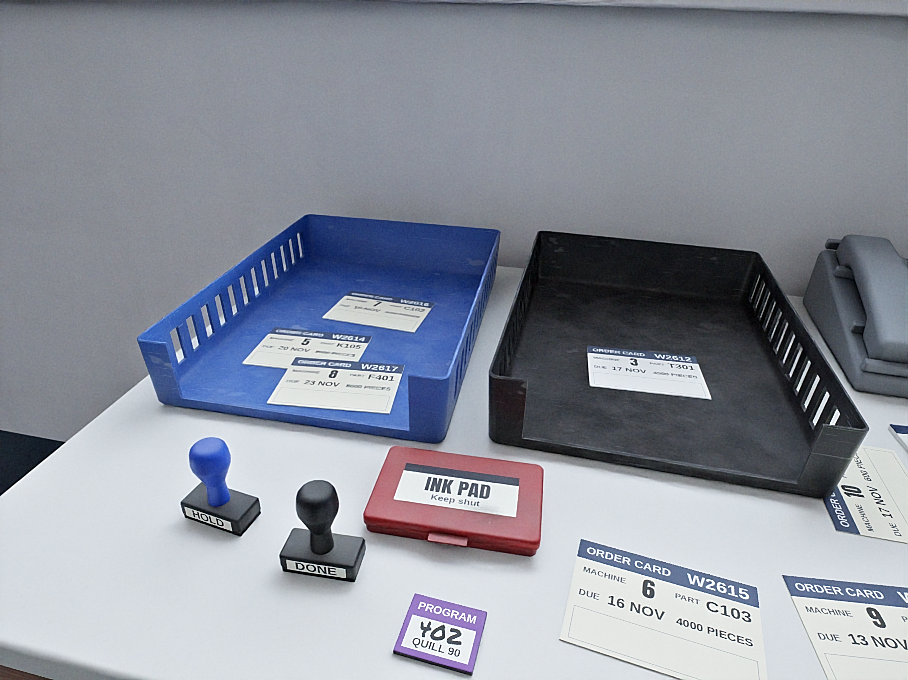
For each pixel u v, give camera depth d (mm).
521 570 351
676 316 650
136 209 887
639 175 713
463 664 295
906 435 469
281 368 537
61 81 814
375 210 807
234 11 721
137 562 349
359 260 765
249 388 508
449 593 336
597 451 433
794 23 608
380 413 480
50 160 878
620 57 657
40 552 353
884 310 531
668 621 322
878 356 520
